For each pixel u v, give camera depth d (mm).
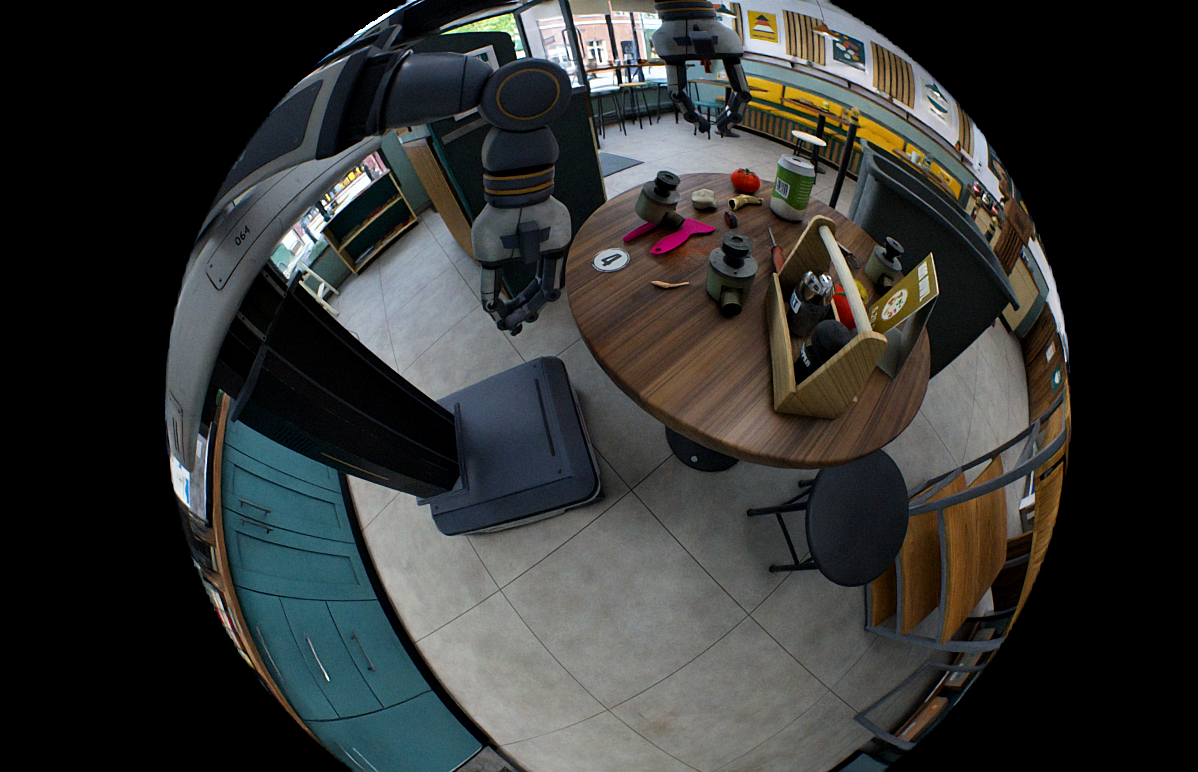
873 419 249
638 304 343
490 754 453
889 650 507
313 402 314
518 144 146
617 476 1005
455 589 880
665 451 1019
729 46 109
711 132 2386
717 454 979
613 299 351
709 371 297
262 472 503
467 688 685
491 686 696
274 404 234
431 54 52
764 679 621
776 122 1975
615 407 1107
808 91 1453
